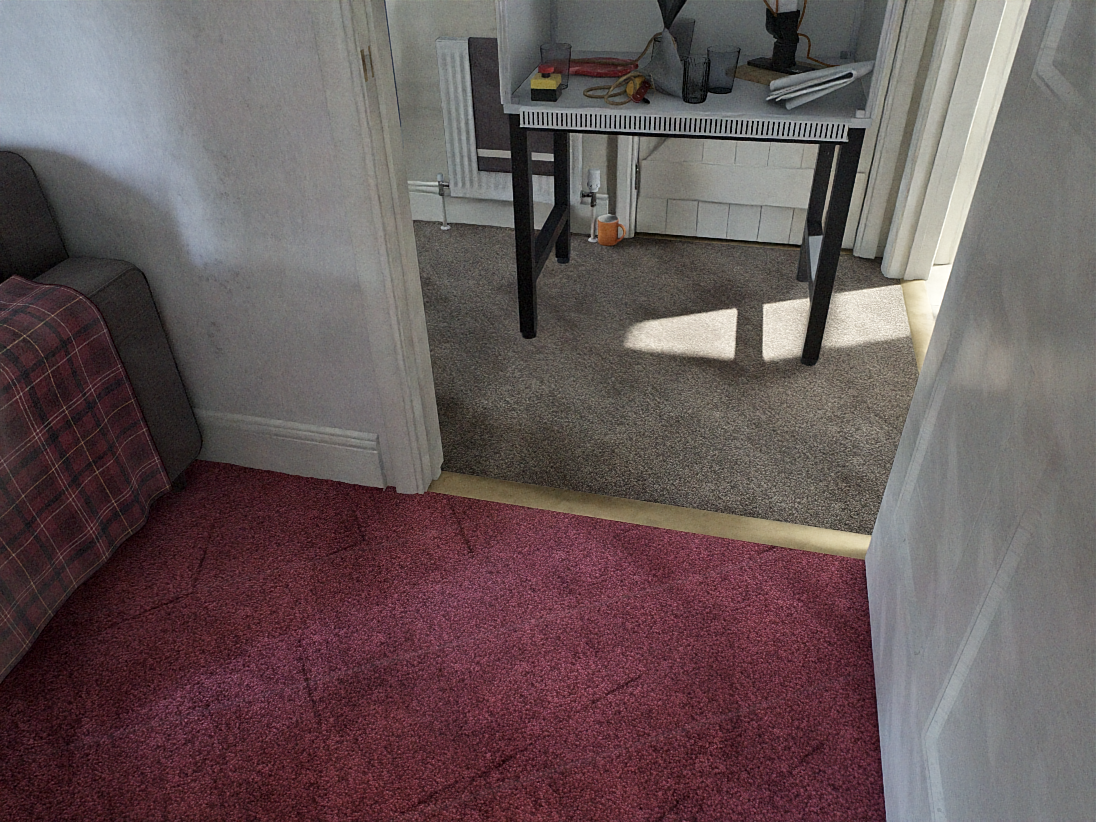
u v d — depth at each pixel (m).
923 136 2.522
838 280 2.802
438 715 1.487
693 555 1.789
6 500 1.431
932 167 2.564
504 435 2.151
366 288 1.646
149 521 1.919
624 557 1.789
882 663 1.467
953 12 2.318
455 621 1.659
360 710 1.499
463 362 2.442
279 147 1.530
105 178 1.671
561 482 1.994
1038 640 0.844
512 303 2.728
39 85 1.580
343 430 1.921
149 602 1.719
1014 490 0.933
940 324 1.367
